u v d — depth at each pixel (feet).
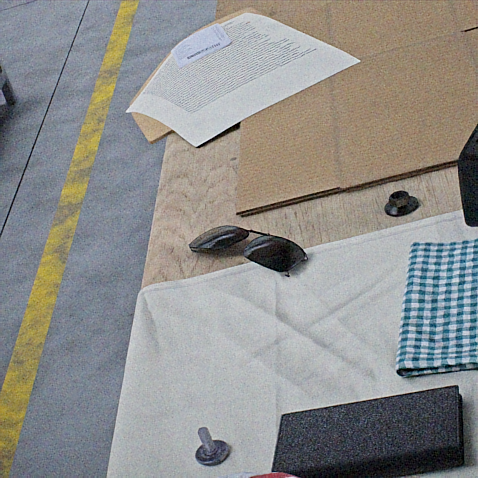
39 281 10.246
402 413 2.831
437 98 4.212
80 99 13.489
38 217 11.287
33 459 8.169
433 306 3.200
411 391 2.959
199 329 3.454
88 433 8.251
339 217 3.769
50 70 14.558
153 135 4.669
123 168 11.668
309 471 2.741
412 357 3.000
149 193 11.065
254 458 2.910
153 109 4.913
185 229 3.979
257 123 4.449
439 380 2.964
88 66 14.303
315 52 4.819
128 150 11.985
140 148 11.945
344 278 3.465
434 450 2.682
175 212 4.098
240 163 4.215
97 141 12.379
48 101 13.714
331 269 3.524
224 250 3.795
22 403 8.773
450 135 3.961
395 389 2.983
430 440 2.716
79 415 8.457
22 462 8.173
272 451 2.911
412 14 4.908
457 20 4.733
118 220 10.788
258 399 3.102
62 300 9.873
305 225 3.786
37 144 12.757
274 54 4.919
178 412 3.148
